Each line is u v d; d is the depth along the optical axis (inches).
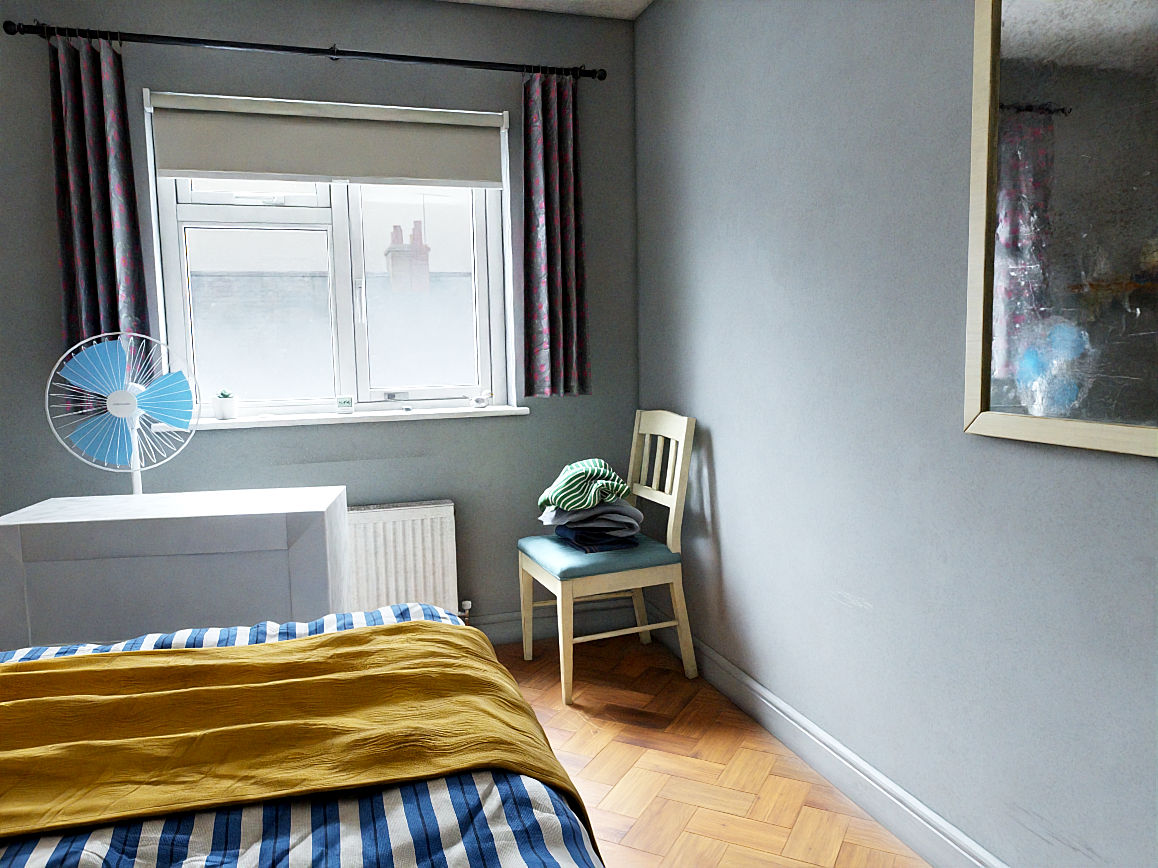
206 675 49.36
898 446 74.43
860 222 77.84
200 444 113.38
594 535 114.07
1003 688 64.40
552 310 122.11
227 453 114.51
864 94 76.35
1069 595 58.31
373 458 120.46
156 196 113.50
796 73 86.41
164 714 44.52
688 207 111.80
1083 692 57.65
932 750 72.30
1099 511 55.75
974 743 67.58
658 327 123.29
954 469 68.11
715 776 87.94
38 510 81.71
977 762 67.37
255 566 78.73
